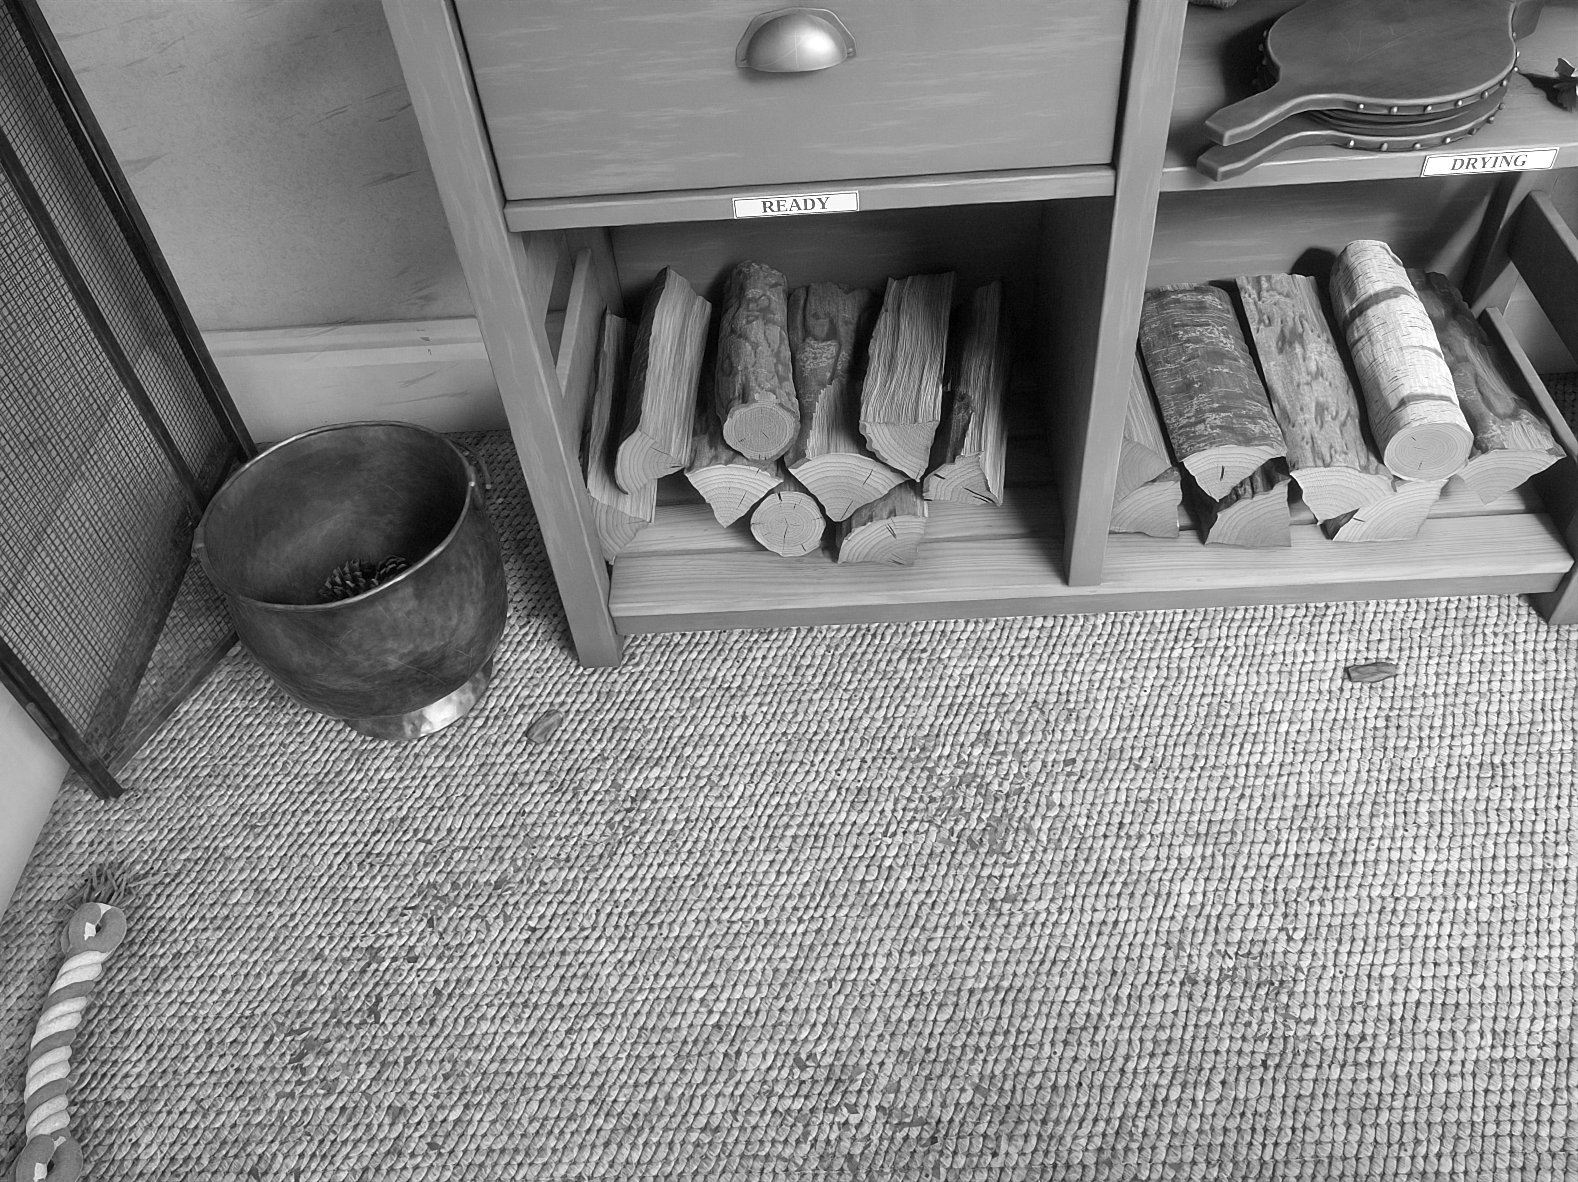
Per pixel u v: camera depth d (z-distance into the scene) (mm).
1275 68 1049
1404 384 1316
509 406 1200
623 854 1317
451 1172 1120
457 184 1034
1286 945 1206
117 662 1442
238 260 1597
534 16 949
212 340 1676
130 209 1236
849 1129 1121
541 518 1306
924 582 1407
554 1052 1185
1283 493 1351
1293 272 1572
